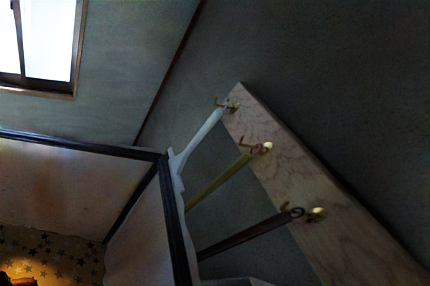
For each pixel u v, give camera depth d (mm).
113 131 1186
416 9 225
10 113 1200
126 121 1118
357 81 265
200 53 665
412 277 182
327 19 312
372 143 242
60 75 1001
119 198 677
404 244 207
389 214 220
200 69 649
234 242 347
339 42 291
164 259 414
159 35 789
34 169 630
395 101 229
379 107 241
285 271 310
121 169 560
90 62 906
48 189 719
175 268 320
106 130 1188
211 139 536
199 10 714
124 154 487
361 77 261
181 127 707
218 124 519
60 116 1161
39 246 964
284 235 320
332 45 299
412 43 224
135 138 1201
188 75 721
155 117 977
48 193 740
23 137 502
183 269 311
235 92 439
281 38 384
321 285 266
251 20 467
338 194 242
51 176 655
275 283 321
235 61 496
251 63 445
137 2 723
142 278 503
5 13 854
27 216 952
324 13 317
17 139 511
